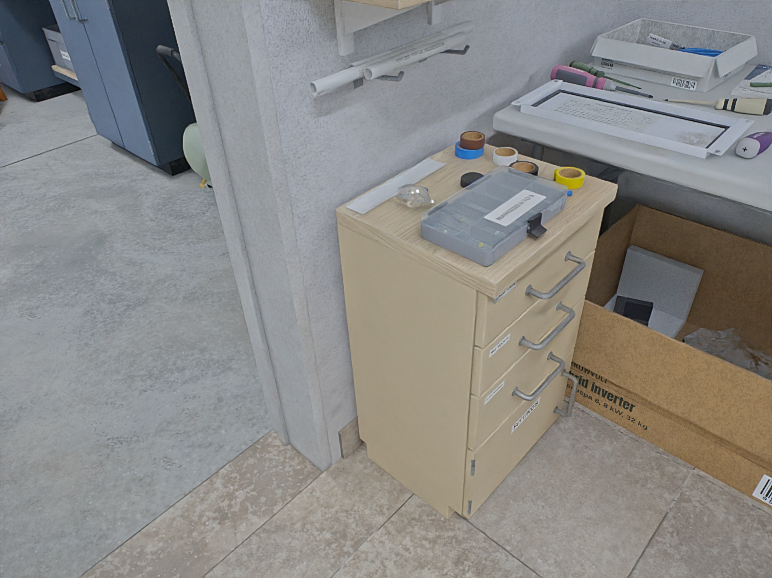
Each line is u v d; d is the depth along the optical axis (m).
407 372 1.134
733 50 1.273
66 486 1.432
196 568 1.255
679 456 1.409
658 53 1.300
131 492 1.410
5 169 2.886
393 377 1.180
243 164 0.989
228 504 1.372
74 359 1.787
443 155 1.187
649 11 1.552
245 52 0.834
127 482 1.433
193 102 1.007
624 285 1.828
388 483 1.397
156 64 2.479
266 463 1.457
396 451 1.327
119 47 2.358
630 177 1.808
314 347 1.206
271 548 1.283
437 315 0.982
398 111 1.107
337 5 0.897
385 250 0.996
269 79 0.870
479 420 1.060
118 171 2.809
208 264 2.155
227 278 2.081
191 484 1.420
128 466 1.470
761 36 1.409
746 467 1.293
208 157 1.065
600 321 1.373
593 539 1.265
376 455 1.416
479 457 1.140
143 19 2.369
